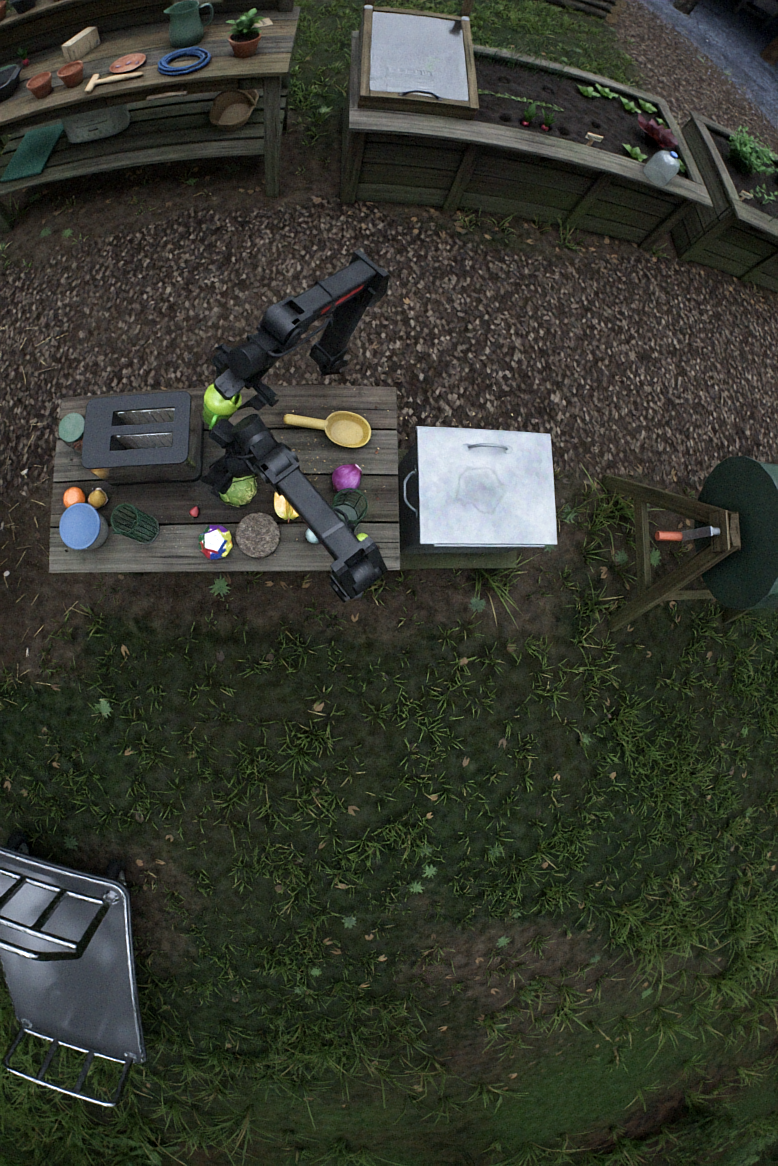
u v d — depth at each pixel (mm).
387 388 1517
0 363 2057
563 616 2325
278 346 1031
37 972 1657
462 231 2364
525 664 2294
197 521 1435
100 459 1210
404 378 2286
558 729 2298
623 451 2404
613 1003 2284
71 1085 1759
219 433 1131
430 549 1991
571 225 2395
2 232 2056
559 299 2411
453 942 2194
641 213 2215
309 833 2145
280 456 1080
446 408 2303
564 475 2357
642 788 2344
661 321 2486
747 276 2533
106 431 1214
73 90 1307
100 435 1212
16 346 2070
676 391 2467
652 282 2498
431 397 2297
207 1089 1971
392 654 2225
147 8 1255
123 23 1306
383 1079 2101
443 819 2217
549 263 2417
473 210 2348
